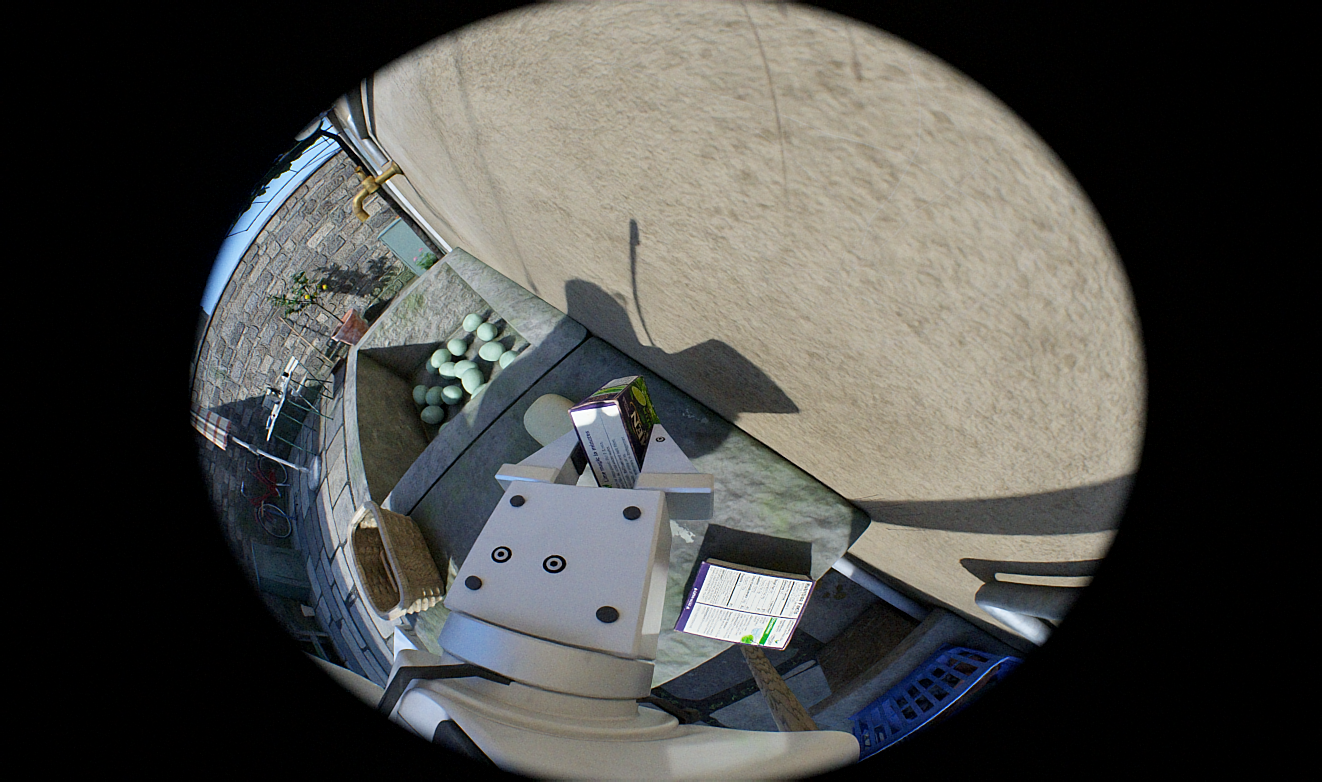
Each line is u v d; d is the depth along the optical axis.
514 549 0.085
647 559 0.083
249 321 1.148
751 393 0.184
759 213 0.065
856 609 0.657
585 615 0.064
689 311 0.146
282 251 1.184
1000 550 0.081
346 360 2.569
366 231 2.065
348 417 0.478
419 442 0.638
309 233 1.398
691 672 0.653
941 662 0.210
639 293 0.168
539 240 0.199
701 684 0.615
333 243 1.784
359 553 0.227
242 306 0.945
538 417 0.285
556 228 0.158
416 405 0.775
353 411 0.479
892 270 0.052
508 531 0.092
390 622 0.862
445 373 0.734
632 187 0.084
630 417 0.157
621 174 0.080
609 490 0.112
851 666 0.399
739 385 0.187
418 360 0.850
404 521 0.273
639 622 0.063
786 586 0.173
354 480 0.373
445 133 0.103
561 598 0.069
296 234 1.232
